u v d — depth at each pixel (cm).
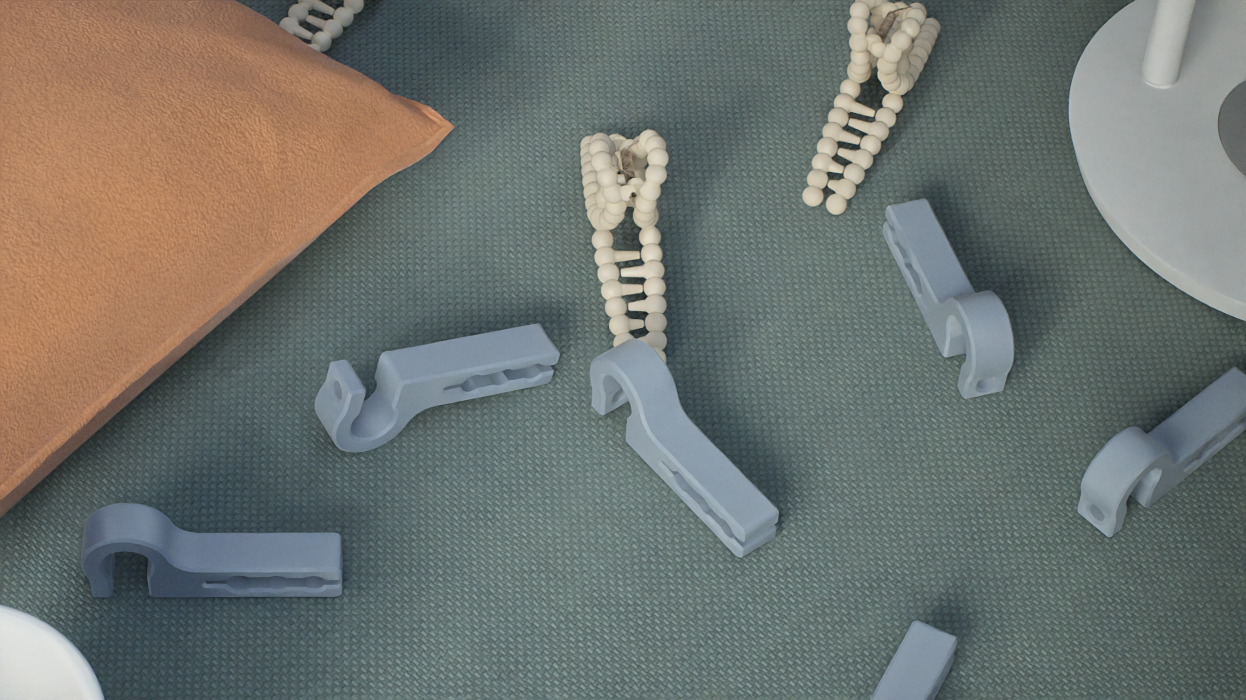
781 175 108.8
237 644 96.2
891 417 101.7
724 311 104.7
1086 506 98.4
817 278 105.6
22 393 92.7
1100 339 103.7
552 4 114.5
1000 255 106.2
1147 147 107.3
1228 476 99.9
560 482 100.1
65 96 95.8
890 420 101.6
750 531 96.8
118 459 101.0
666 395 99.1
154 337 96.4
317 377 103.1
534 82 111.9
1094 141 107.5
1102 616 96.4
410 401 99.9
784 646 95.9
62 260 93.4
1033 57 112.5
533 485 100.1
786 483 100.0
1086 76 109.7
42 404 93.5
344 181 100.4
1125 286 105.3
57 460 96.6
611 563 98.0
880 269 105.9
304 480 100.3
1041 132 110.0
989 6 114.3
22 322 92.4
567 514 99.3
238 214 97.5
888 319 104.4
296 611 97.0
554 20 114.0
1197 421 99.3
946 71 112.1
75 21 98.3
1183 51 108.2
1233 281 103.1
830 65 112.3
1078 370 102.9
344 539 98.8
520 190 108.4
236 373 103.3
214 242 97.0
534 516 99.3
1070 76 111.9
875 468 100.3
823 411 101.9
